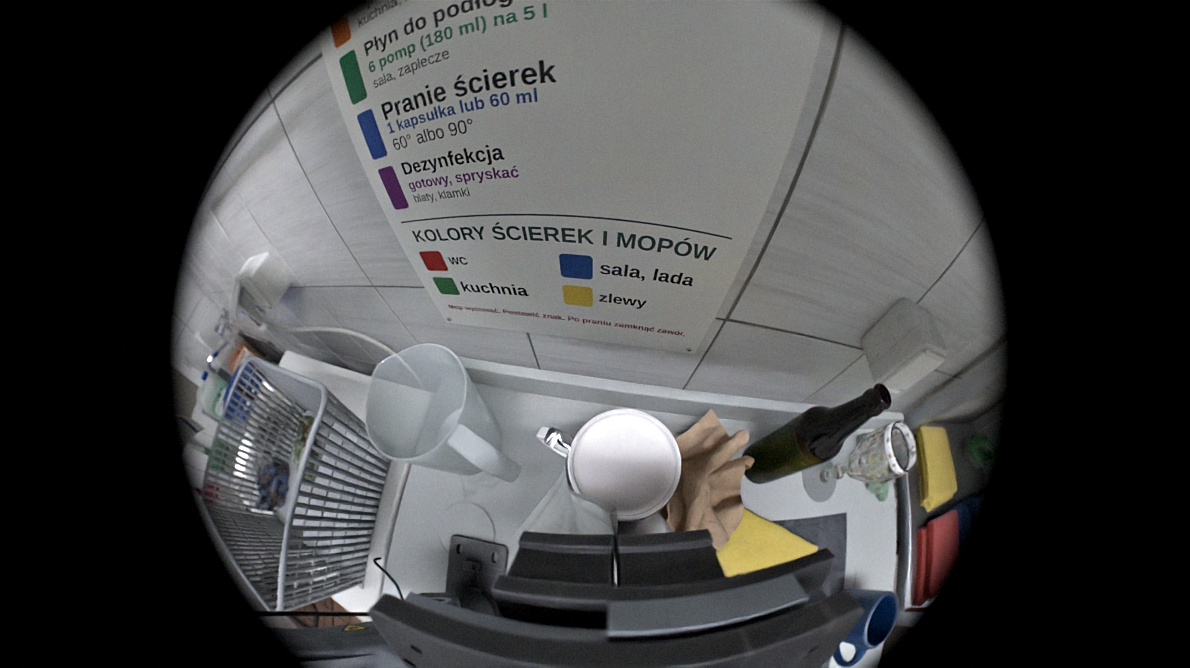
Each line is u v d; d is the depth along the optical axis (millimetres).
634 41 75
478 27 68
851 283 161
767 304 208
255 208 150
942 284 113
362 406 400
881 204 100
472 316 293
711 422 312
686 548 59
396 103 101
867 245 129
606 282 222
